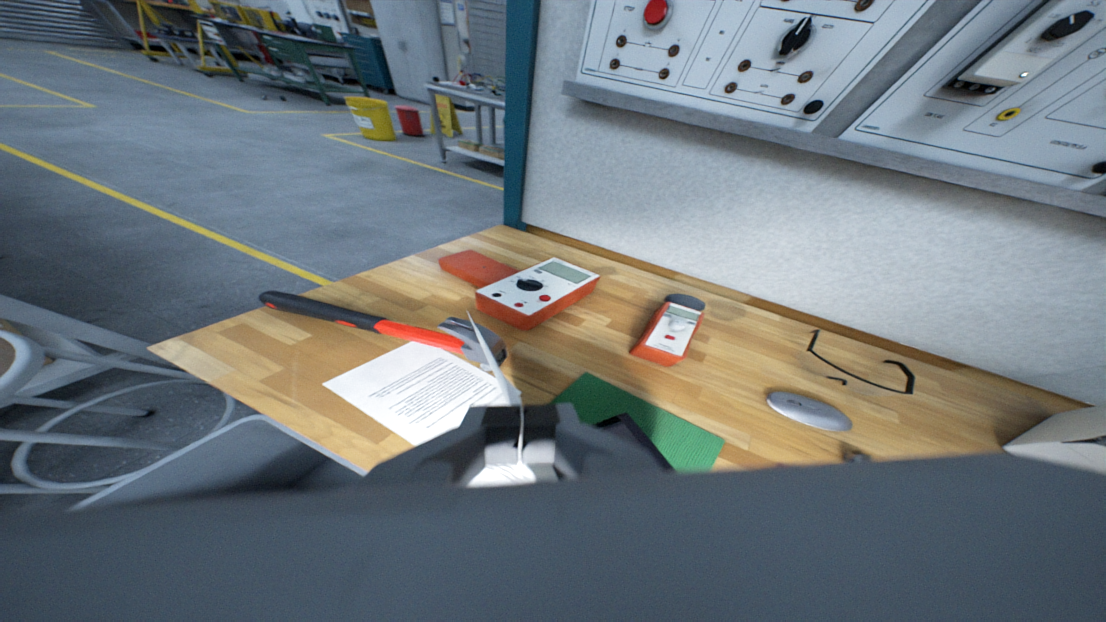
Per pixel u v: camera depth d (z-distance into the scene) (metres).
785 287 0.538
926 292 0.446
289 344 0.361
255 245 1.633
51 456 0.813
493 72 2.626
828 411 0.384
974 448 0.399
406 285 0.476
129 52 4.993
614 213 0.557
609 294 0.542
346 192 2.285
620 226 0.576
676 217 0.512
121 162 2.109
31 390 0.789
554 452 0.077
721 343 0.485
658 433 0.343
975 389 0.494
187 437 0.895
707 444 0.341
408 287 0.473
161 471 0.504
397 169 2.808
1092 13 0.186
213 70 4.474
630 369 0.413
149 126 2.687
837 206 0.401
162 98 3.366
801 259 0.483
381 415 0.313
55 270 1.296
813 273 0.494
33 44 4.392
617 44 0.335
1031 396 0.545
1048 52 0.207
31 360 0.468
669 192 0.480
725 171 0.422
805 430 0.380
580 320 0.475
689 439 0.343
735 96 0.332
